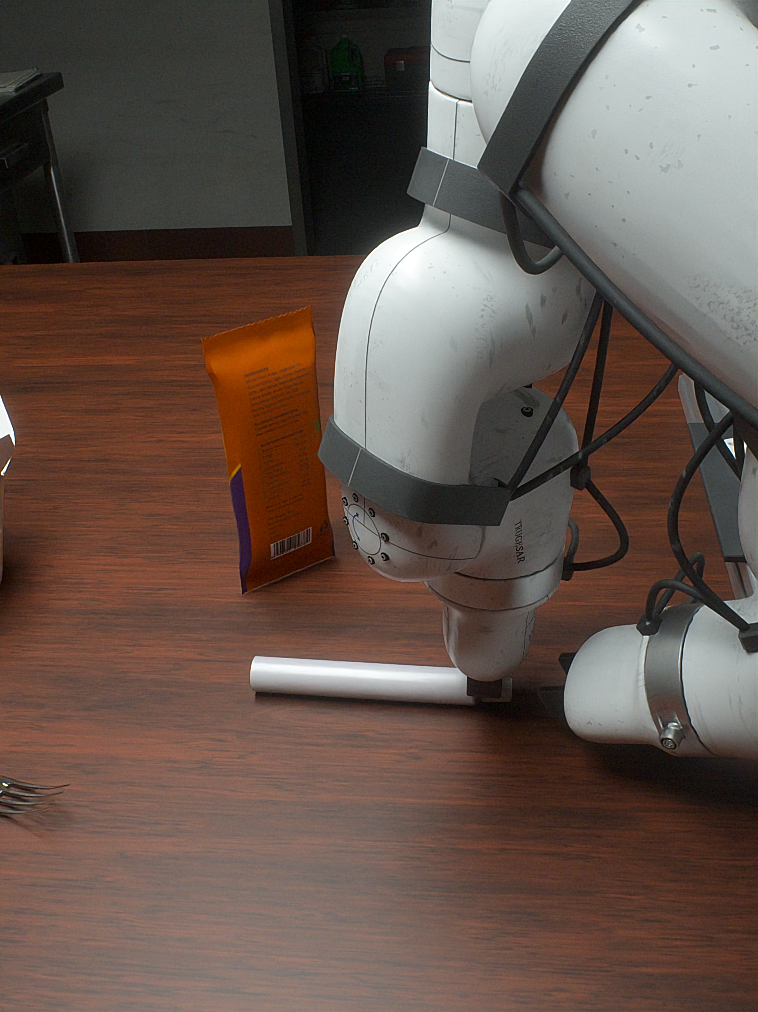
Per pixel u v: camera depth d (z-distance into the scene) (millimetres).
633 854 538
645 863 533
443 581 553
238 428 662
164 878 544
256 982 491
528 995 476
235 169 3732
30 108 2495
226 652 694
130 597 751
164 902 532
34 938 518
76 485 888
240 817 576
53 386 1055
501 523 505
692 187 261
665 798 568
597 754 598
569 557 583
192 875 545
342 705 645
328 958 499
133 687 670
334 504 837
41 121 2554
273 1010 478
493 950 497
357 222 4284
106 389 1041
